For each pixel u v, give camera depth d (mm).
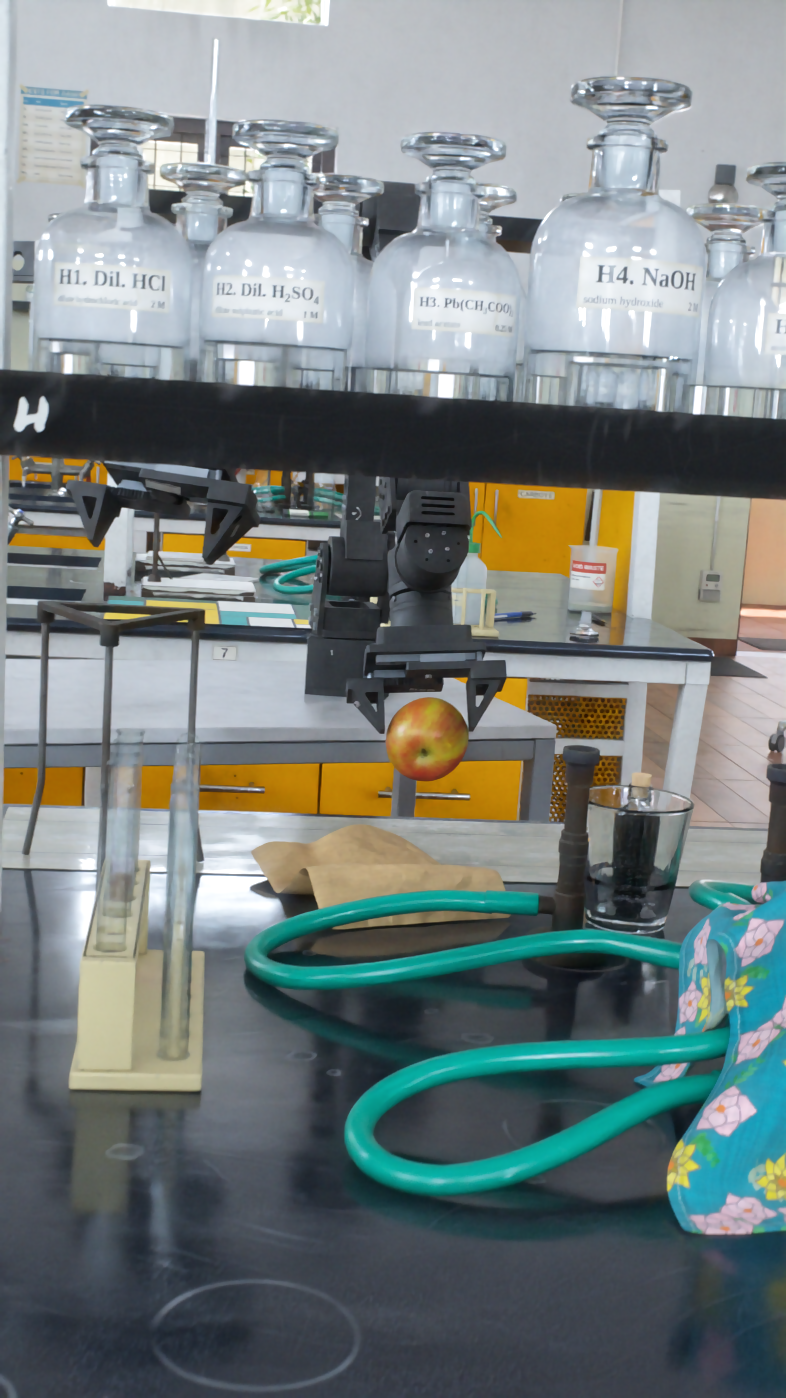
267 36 8033
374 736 1838
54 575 3298
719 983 891
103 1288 723
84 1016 919
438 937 1225
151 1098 918
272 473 7694
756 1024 899
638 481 801
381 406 775
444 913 1263
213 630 2733
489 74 8183
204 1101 919
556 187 8311
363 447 782
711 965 884
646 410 789
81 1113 894
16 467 7557
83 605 1320
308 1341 693
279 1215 797
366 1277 746
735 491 808
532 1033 1049
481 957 1066
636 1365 691
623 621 3146
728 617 8785
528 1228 800
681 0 8230
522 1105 940
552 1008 1095
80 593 3112
